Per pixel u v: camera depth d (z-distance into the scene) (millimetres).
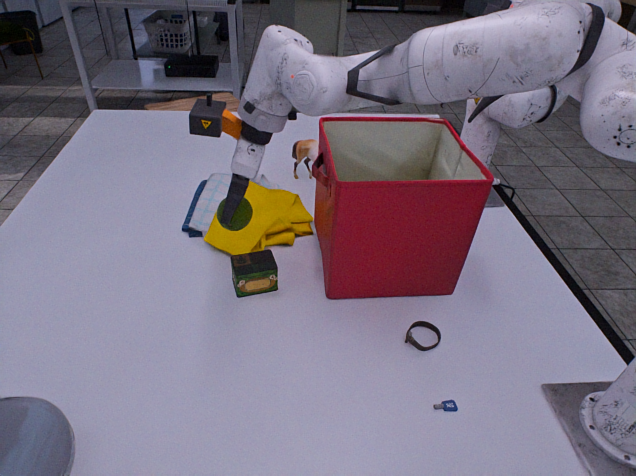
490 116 1067
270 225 1025
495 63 444
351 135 949
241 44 3961
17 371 732
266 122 618
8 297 860
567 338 844
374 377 755
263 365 764
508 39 431
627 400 620
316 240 1047
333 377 751
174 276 928
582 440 672
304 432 672
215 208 1064
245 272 857
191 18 4214
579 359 805
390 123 941
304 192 1212
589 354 816
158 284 907
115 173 1245
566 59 421
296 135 1495
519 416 710
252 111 618
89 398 700
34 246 983
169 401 702
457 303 904
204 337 806
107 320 826
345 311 872
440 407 709
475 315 880
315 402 713
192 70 3663
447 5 7872
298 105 570
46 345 776
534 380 765
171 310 853
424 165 1011
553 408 721
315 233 1068
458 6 7890
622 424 634
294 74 557
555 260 1034
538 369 784
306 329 831
